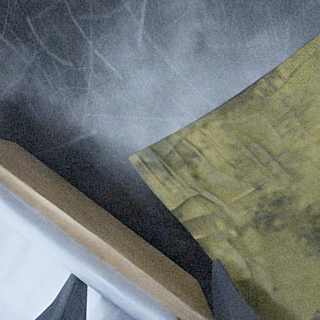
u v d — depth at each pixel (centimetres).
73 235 17.2
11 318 21.8
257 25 15.8
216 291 17.5
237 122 17.2
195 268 21.2
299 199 18.2
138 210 20.4
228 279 17.1
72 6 17.0
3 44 18.4
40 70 18.5
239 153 17.8
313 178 17.7
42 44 18.0
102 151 19.5
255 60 16.3
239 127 17.3
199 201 19.3
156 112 18.1
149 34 16.8
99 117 18.8
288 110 16.6
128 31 16.9
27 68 18.6
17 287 21.5
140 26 16.7
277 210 18.7
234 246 19.9
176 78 17.3
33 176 17.9
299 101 16.4
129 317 20.3
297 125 16.8
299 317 20.9
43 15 17.4
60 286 20.2
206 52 16.6
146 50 17.1
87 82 18.2
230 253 20.1
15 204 16.5
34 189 16.8
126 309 16.5
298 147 17.3
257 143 17.4
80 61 17.9
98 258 17.4
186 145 18.3
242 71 16.6
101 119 18.8
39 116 19.5
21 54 18.4
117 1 16.5
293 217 18.7
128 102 18.2
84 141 19.5
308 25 15.4
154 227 20.7
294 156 17.5
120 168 19.7
